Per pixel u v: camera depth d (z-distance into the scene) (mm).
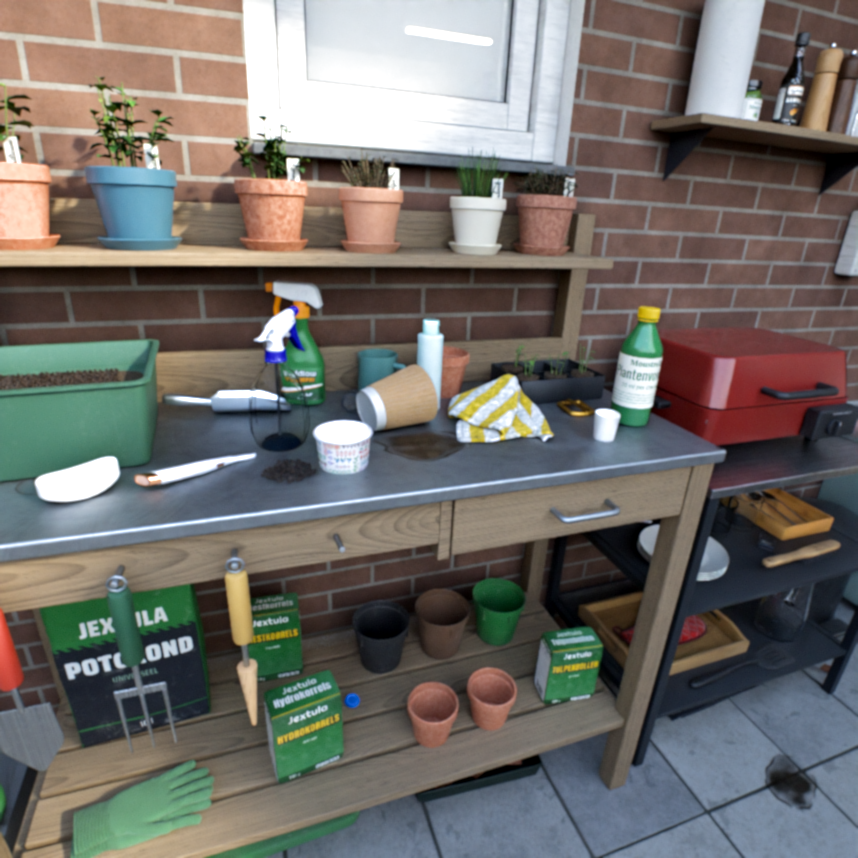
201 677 1073
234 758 1027
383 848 1090
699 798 1209
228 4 856
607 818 1162
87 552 623
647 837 1131
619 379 975
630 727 1145
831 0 1203
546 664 1149
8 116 817
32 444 690
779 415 1110
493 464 816
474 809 1171
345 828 1123
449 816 1155
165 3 829
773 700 1471
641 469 851
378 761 1036
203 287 1000
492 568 1505
